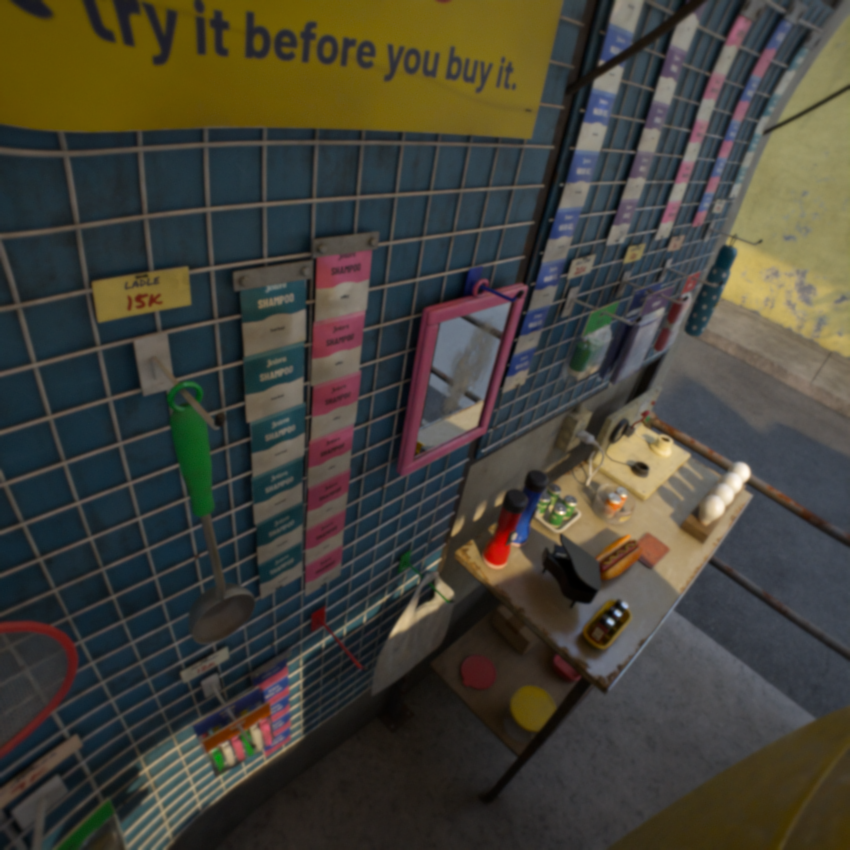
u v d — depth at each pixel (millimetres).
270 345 512
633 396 1700
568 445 1409
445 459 921
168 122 342
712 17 773
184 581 614
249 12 337
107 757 687
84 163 328
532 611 1068
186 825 975
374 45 416
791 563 2487
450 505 1042
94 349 395
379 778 1491
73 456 433
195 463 424
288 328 512
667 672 1916
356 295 552
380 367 660
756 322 4965
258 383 523
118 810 780
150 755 761
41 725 569
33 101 288
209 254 426
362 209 513
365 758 1536
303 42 375
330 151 456
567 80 628
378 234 529
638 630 1062
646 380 1650
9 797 590
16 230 320
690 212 1125
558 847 1404
